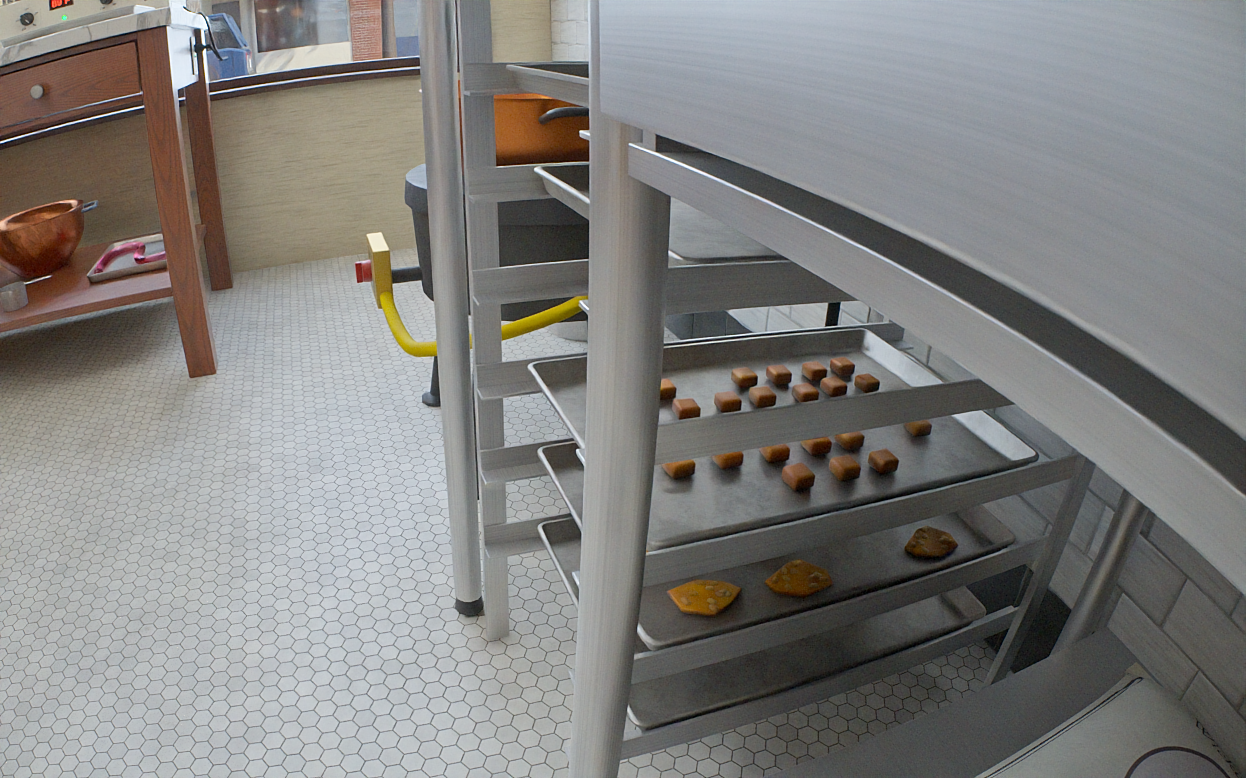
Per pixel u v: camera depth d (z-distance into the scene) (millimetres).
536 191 744
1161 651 643
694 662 637
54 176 2178
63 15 1555
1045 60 86
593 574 447
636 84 237
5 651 1027
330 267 2494
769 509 641
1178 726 435
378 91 2324
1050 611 838
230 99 2218
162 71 1424
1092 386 116
